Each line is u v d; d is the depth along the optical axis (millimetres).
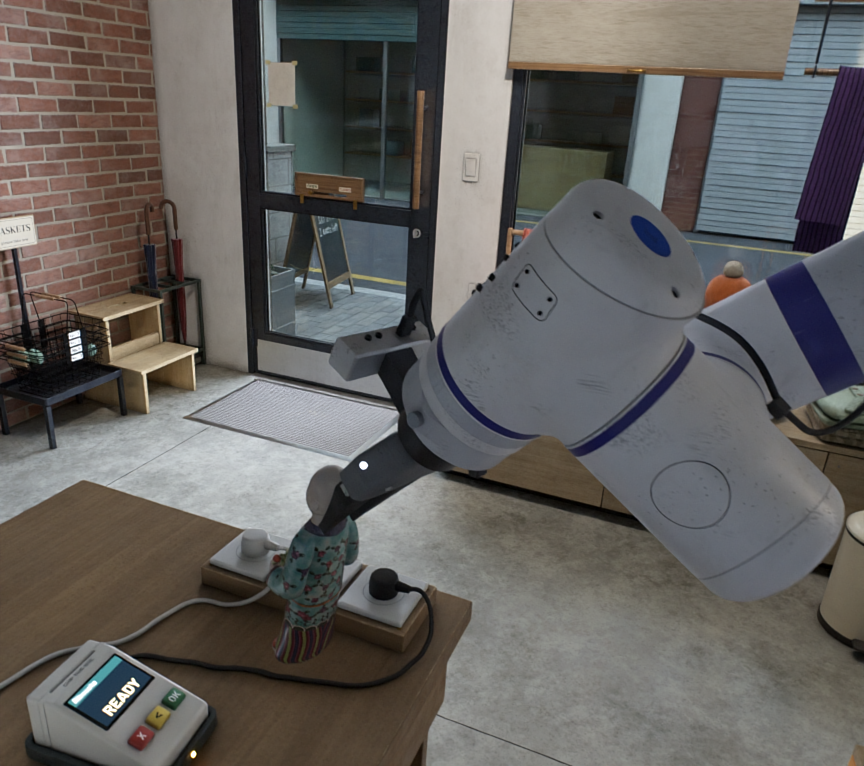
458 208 3241
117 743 627
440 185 3238
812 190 2421
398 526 2678
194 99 3589
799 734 1877
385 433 3411
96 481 2858
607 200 387
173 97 3633
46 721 642
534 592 2360
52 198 3230
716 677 2050
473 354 431
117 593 885
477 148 3118
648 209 412
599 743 1814
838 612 2213
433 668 799
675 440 397
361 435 3365
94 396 3568
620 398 399
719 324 488
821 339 485
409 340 556
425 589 875
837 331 481
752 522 398
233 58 3430
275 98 3441
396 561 2476
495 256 3249
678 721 1894
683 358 406
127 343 3529
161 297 3691
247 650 807
